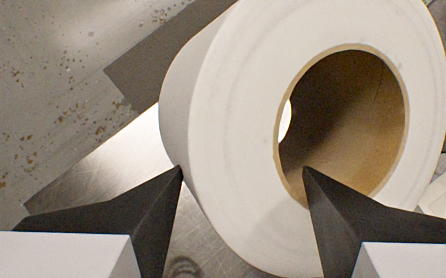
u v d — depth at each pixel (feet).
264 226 0.373
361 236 0.224
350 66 0.468
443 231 0.226
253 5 0.315
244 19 0.314
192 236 1.208
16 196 4.126
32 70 4.450
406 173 0.466
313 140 0.646
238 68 0.320
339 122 0.582
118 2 4.675
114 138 1.271
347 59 0.446
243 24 0.314
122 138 1.272
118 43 4.555
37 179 4.173
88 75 4.455
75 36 4.560
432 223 0.237
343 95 0.550
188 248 1.199
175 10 4.671
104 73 4.466
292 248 0.399
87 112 4.356
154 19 4.637
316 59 0.358
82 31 4.577
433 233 0.225
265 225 0.373
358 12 0.370
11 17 4.593
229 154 0.334
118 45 4.549
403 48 0.412
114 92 4.417
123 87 4.420
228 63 0.315
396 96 0.443
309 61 0.354
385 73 0.428
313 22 0.346
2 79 4.416
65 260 0.202
